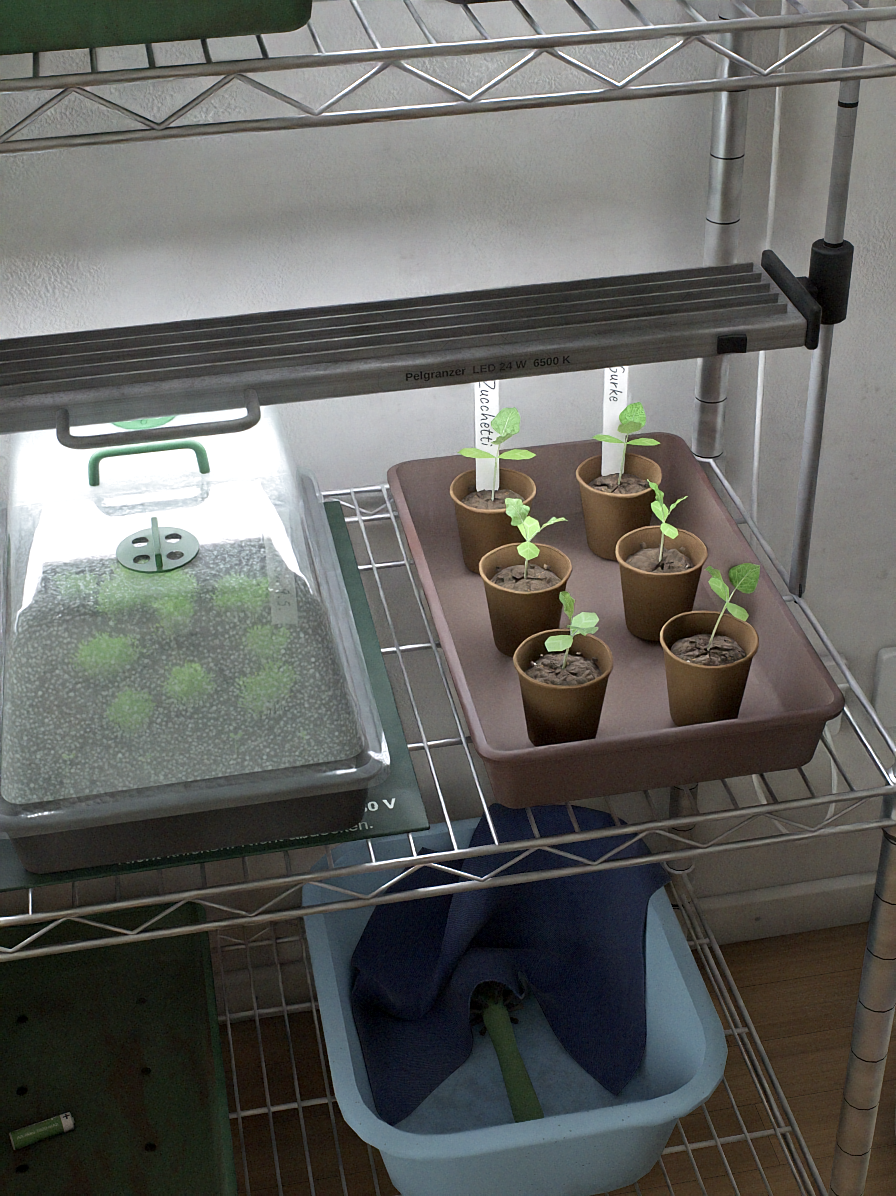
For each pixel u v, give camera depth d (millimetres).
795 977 1775
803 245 1402
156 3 784
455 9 1247
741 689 1121
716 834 1740
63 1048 1499
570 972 1572
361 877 1545
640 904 1484
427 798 1644
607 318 1107
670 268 1391
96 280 1307
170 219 1292
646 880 1489
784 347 1111
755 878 1784
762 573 1198
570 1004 1542
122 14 784
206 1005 1470
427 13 1245
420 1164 1316
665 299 1126
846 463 1525
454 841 1066
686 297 1128
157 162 1267
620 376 1265
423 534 1348
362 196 1310
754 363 1453
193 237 1303
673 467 1357
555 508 1368
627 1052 1490
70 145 781
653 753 1074
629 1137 1333
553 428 1451
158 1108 1444
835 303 1136
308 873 1047
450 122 1292
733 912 1790
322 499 1398
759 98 1327
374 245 1333
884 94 1344
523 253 1360
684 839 1089
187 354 1068
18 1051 1498
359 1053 1437
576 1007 1540
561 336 1090
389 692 1184
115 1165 1399
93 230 1286
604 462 1302
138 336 1090
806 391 1477
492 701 1175
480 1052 1507
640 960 1480
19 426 1042
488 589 1185
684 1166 1590
